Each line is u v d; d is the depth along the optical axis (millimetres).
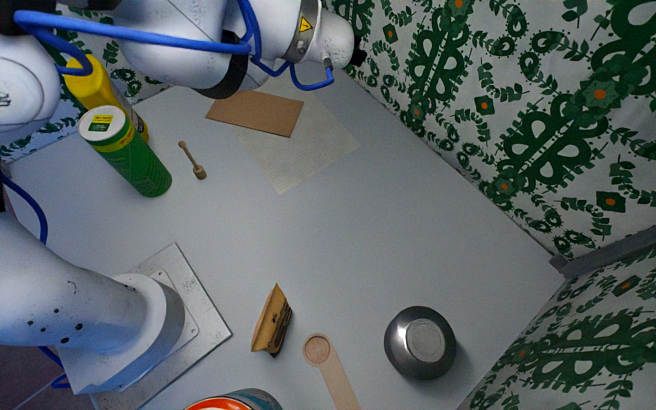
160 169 584
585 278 510
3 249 271
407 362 404
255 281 550
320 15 342
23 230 305
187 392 472
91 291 324
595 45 368
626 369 280
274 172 652
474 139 586
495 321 534
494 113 523
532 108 468
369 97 759
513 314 541
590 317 399
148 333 426
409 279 562
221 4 263
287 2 324
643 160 393
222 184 635
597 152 430
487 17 447
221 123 706
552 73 420
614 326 346
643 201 419
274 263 566
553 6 379
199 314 510
